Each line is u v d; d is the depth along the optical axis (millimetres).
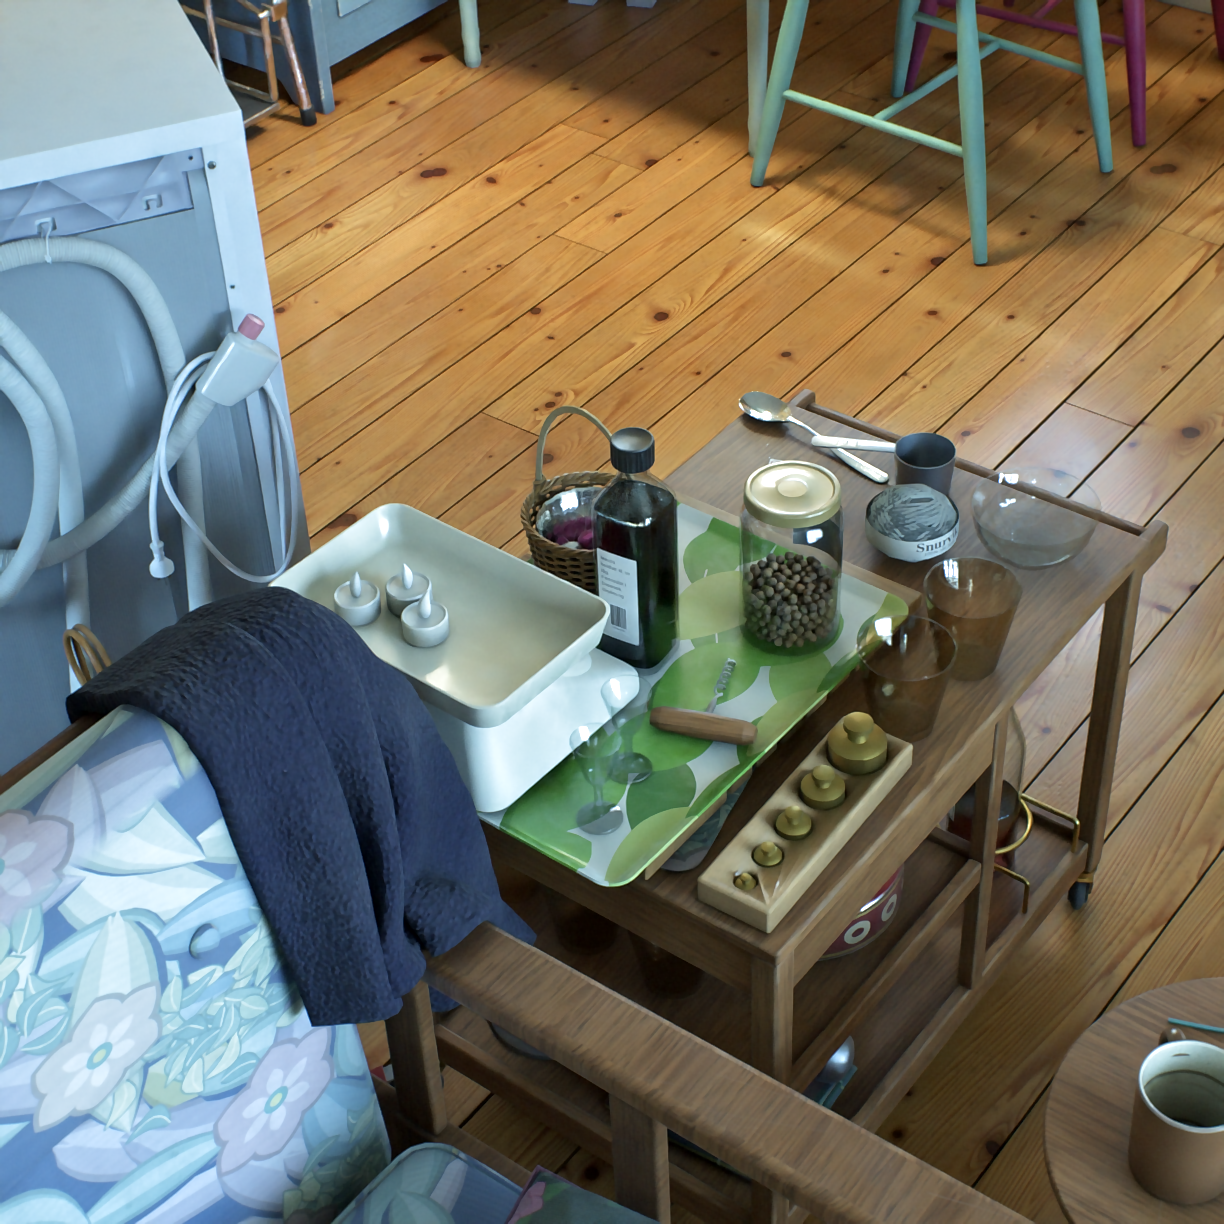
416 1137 1834
